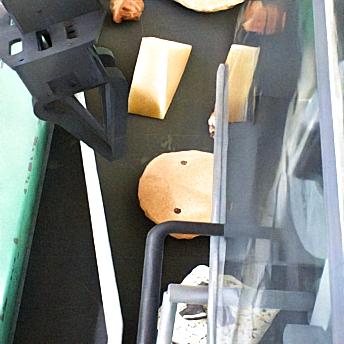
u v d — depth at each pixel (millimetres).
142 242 628
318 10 235
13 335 576
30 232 628
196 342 542
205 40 767
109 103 416
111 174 663
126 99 410
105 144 442
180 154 657
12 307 572
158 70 661
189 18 782
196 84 732
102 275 558
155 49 646
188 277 572
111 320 517
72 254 615
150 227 636
